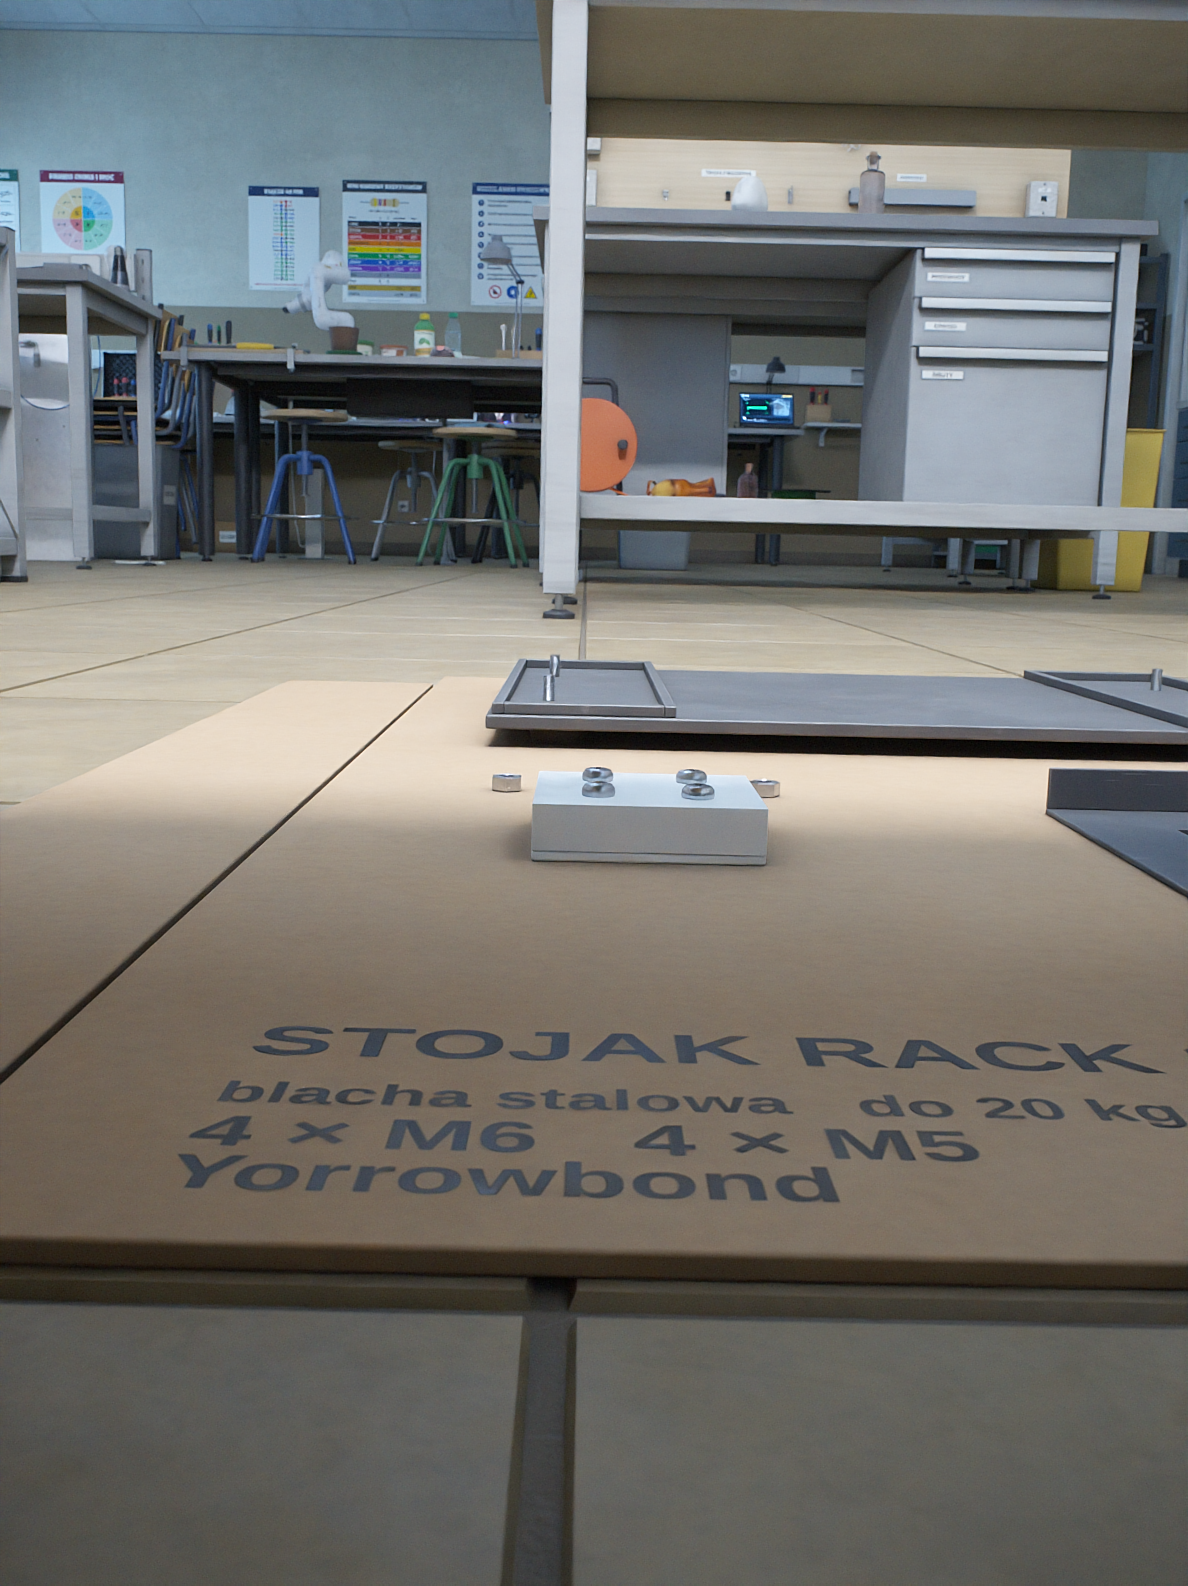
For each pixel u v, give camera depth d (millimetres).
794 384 9151
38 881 375
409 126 8914
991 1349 172
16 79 8874
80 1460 147
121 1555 134
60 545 5070
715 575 5070
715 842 412
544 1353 173
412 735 674
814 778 574
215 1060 250
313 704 792
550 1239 188
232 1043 258
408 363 5387
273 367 5476
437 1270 186
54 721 728
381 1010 278
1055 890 391
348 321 6366
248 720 716
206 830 445
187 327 9102
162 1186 201
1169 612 2568
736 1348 171
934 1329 176
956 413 3225
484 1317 177
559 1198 200
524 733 691
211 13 8492
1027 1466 150
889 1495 145
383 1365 166
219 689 899
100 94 8887
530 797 517
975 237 3159
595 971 307
